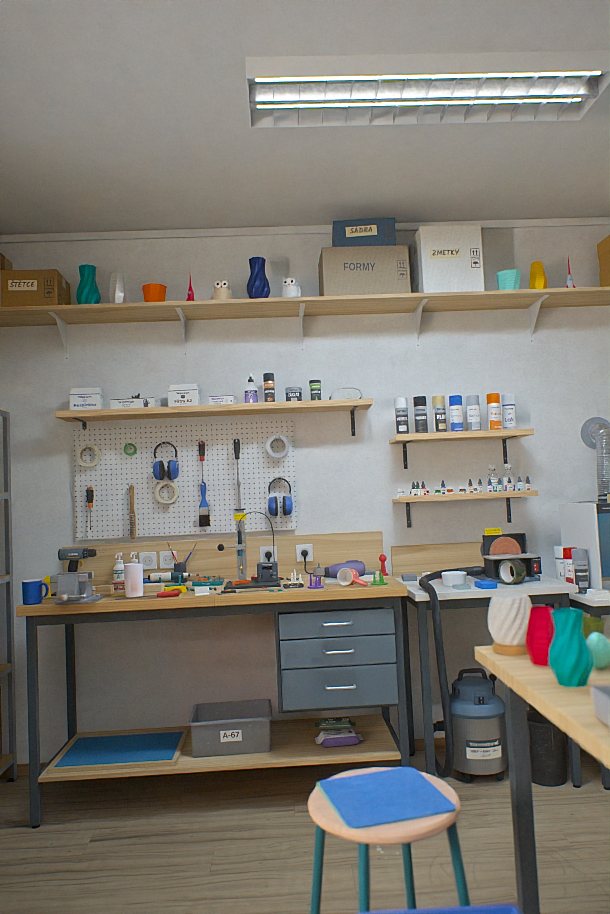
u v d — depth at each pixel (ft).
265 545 11.003
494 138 8.870
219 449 11.070
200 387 11.201
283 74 7.013
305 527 11.126
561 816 8.545
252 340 11.285
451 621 11.125
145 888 7.373
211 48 6.853
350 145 8.877
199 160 9.082
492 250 11.548
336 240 10.609
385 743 9.567
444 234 10.608
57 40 6.631
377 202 10.646
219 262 11.345
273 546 10.123
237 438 11.083
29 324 11.047
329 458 11.213
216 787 9.897
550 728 9.403
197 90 7.539
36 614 8.887
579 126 8.672
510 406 10.961
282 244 11.407
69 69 7.077
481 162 9.504
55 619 9.065
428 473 11.263
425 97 7.516
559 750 9.424
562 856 7.621
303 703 9.043
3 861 8.083
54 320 10.882
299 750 9.454
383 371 11.341
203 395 11.194
